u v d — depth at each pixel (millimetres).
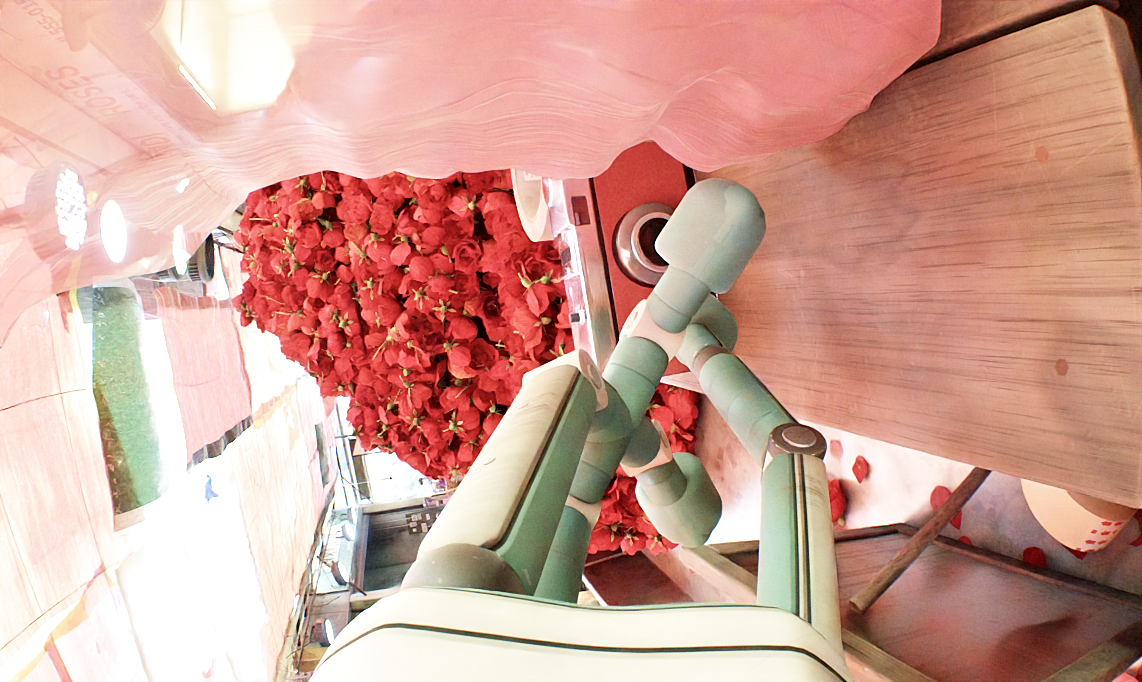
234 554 3805
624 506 653
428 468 775
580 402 124
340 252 725
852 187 187
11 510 1530
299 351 800
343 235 725
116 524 2318
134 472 2504
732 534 566
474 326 643
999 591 211
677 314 161
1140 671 157
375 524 11777
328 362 795
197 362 4025
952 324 154
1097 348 106
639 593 731
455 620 58
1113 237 98
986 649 161
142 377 2712
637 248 269
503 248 565
